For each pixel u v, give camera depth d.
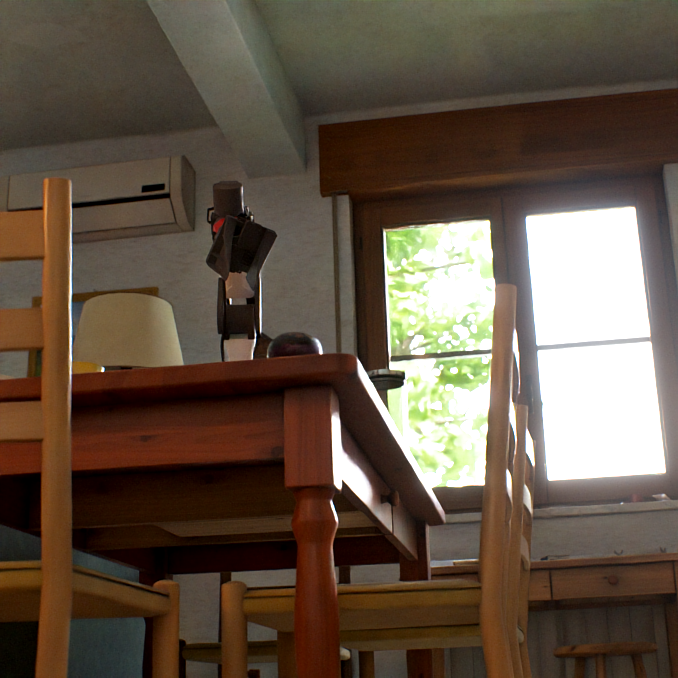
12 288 4.989
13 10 4.162
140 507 2.129
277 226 4.868
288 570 4.422
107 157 5.108
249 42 4.017
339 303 4.677
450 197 4.876
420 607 1.600
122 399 1.655
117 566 3.014
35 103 4.807
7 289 4.991
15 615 1.529
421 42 4.470
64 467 1.272
